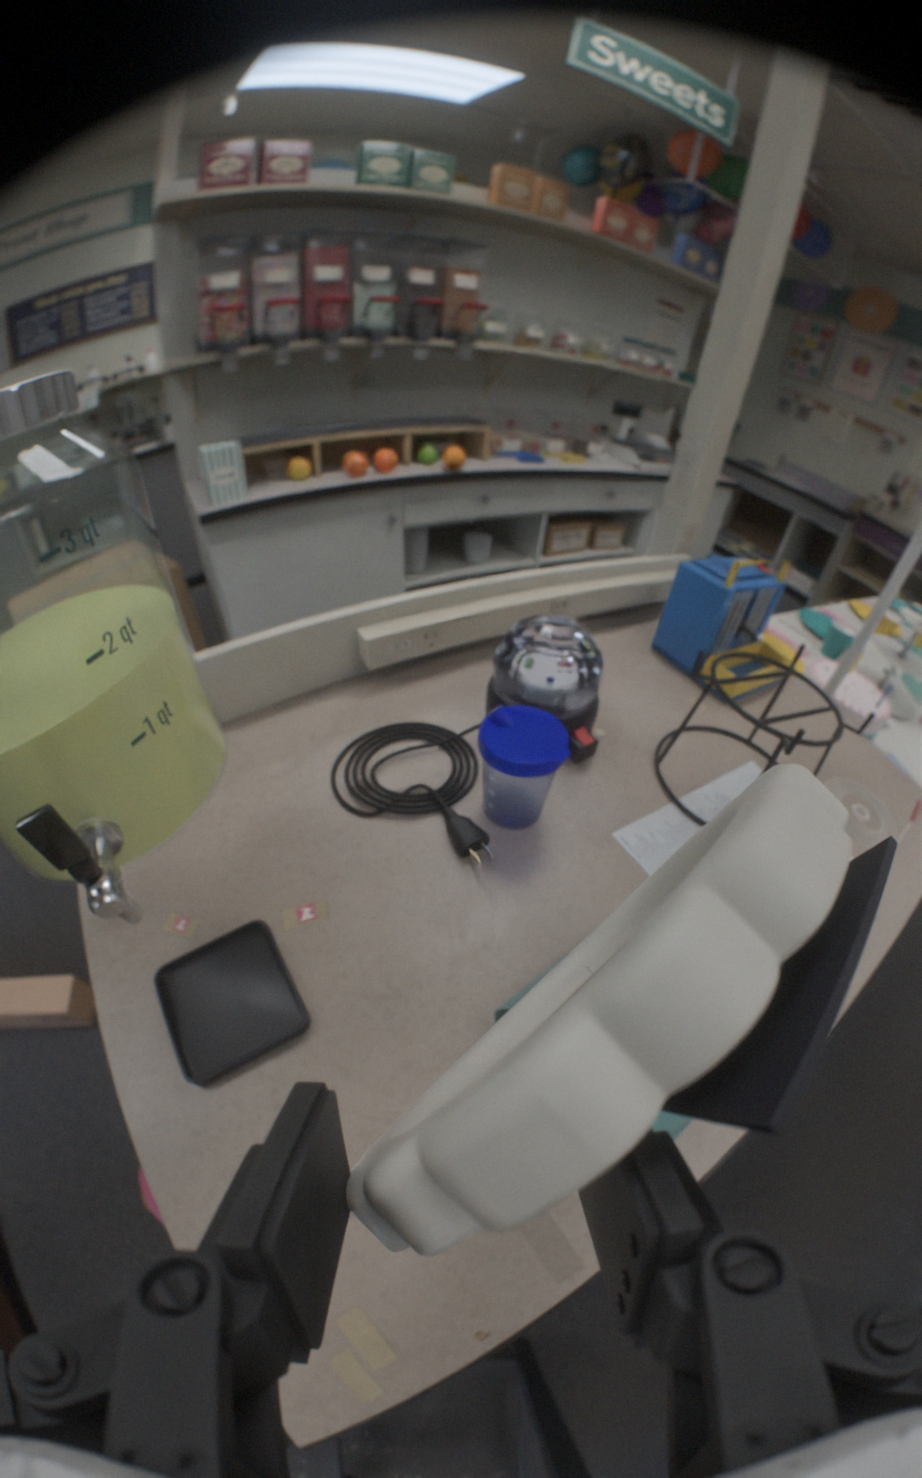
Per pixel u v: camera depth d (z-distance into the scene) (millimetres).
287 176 480
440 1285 229
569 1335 784
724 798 501
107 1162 822
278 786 433
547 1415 446
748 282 371
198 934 337
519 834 436
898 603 1658
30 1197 700
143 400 1656
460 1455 582
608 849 439
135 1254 716
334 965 342
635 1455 599
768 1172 1037
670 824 467
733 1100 57
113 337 1251
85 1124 857
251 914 354
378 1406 176
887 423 2326
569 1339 779
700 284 1344
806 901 62
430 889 391
